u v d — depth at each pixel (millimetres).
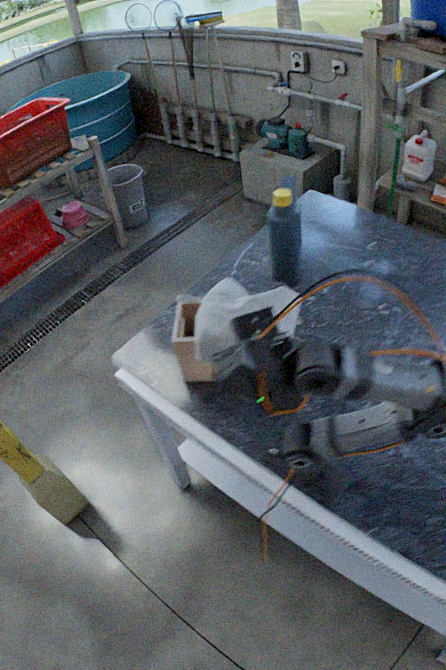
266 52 2742
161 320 1243
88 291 2762
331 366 604
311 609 1384
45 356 2424
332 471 869
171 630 1394
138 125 4366
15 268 2472
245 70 2939
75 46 4024
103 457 1953
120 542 1668
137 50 3583
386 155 2659
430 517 766
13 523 1756
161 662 1305
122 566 1594
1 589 1535
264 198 3096
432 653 1150
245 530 1647
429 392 599
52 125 2209
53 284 2853
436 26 1308
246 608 1426
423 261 1268
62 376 2309
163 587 1520
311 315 1181
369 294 1204
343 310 1177
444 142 2272
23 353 2601
